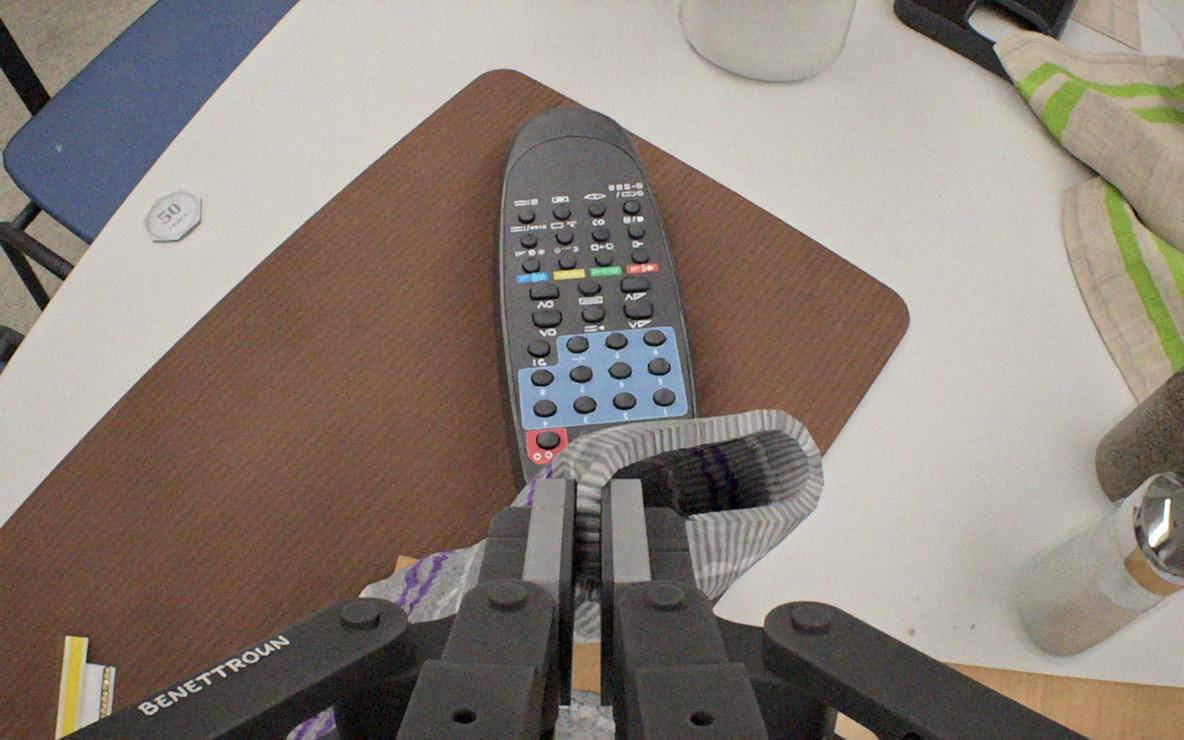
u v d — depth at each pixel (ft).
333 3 1.381
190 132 1.244
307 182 1.190
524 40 1.326
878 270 1.124
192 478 0.972
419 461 0.987
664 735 0.277
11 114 4.641
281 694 0.316
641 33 1.335
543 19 1.350
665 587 0.387
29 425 1.009
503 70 1.280
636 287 0.998
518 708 0.291
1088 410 1.028
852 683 0.325
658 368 0.950
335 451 0.991
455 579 0.868
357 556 0.933
